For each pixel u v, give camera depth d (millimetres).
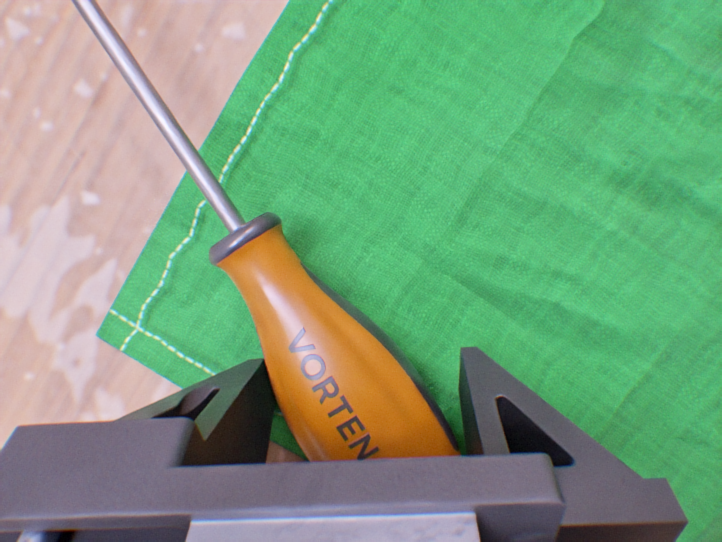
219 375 116
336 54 128
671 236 128
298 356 106
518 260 130
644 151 126
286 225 133
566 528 85
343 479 69
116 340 141
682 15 122
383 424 105
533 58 125
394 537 64
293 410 110
